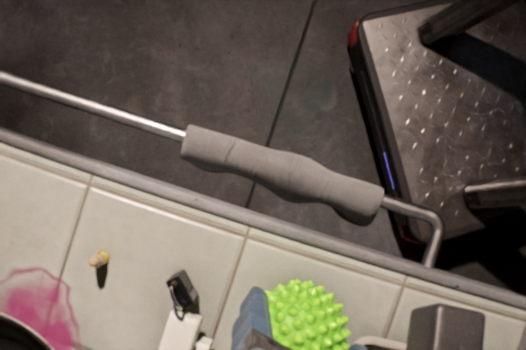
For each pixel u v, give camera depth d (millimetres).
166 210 471
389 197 515
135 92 1329
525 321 472
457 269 1321
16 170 471
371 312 470
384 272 472
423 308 203
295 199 532
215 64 1335
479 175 1140
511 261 1325
